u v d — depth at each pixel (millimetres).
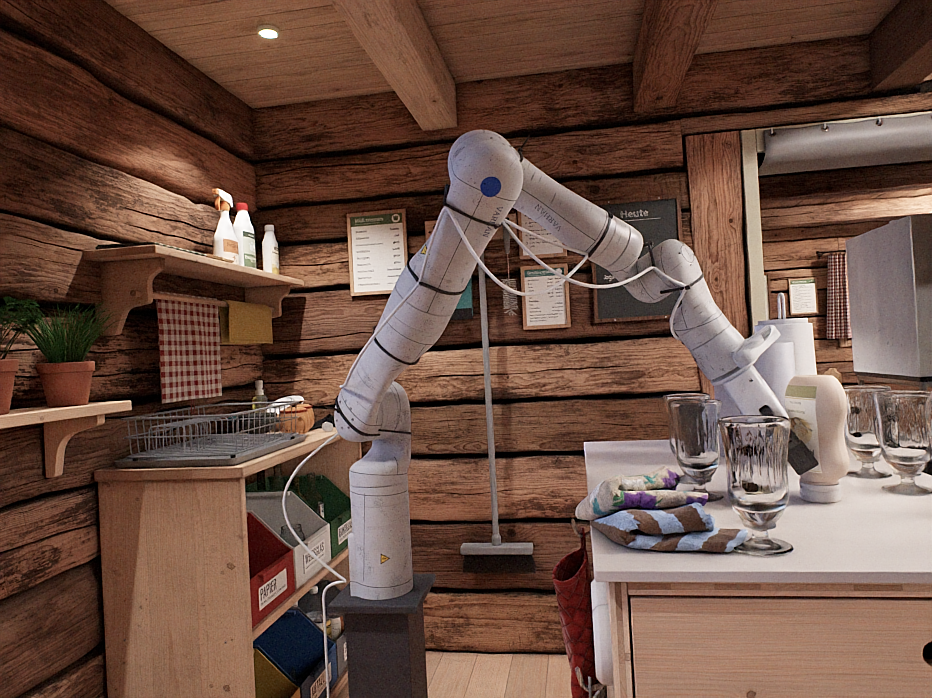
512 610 2424
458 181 787
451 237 823
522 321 2419
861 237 4356
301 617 2179
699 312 914
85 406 1410
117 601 1644
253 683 1600
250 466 1616
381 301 2508
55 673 1526
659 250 919
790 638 659
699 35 1800
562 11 1979
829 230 5783
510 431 2429
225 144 2446
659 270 903
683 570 664
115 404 1500
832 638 653
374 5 1581
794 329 1313
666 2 1604
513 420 2429
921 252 3714
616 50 2262
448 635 2463
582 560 1202
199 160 2210
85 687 1590
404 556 998
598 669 721
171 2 1816
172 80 2082
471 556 2385
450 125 2442
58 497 1556
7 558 1397
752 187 2276
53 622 1510
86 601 1615
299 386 2569
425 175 2485
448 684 2230
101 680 1645
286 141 2580
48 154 1567
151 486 1629
